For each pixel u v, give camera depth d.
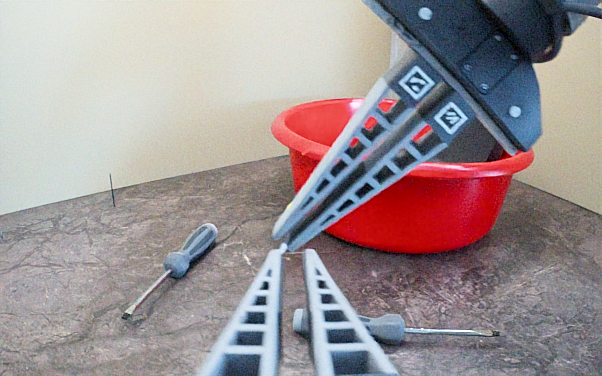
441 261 0.549
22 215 0.614
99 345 0.373
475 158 0.651
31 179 0.628
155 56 0.695
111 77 0.661
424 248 0.541
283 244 0.252
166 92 0.731
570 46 0.673
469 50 0.195
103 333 0.391
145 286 0.474
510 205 0.721
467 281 0.505
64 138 0.645
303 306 0.459
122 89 0.681
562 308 0.443
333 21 0.884
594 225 0.649
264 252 0.560
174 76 0.729
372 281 0.506
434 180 0.489
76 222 0.606
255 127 0.864
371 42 0.963
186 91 0.753
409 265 0.539
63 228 0.585
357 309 0.456
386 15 0.202
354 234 0.556
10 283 0.443
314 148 0.511
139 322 0.414
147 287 0.472
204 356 0.378
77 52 0.611
